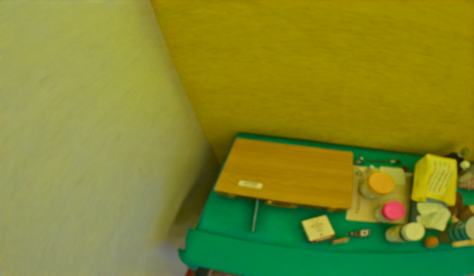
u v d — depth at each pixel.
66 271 0.280
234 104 0.757
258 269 0.507
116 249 0.470
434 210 0.477
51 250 0.262
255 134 0.889
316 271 0.484
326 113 0.688
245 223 0.625
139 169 0.571
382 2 0.289
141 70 0.484
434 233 0.492
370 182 0.591
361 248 0.517
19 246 0.194
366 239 0.536
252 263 0.525
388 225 0.556
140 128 0.545
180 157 0.814
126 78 0.442
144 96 0.528
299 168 0.683
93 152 0.395
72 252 0.316
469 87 0.386
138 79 0.484
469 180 0.567
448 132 0.582
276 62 0.539
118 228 0.487
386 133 0.699
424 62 0.389
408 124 0.619
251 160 0.721
